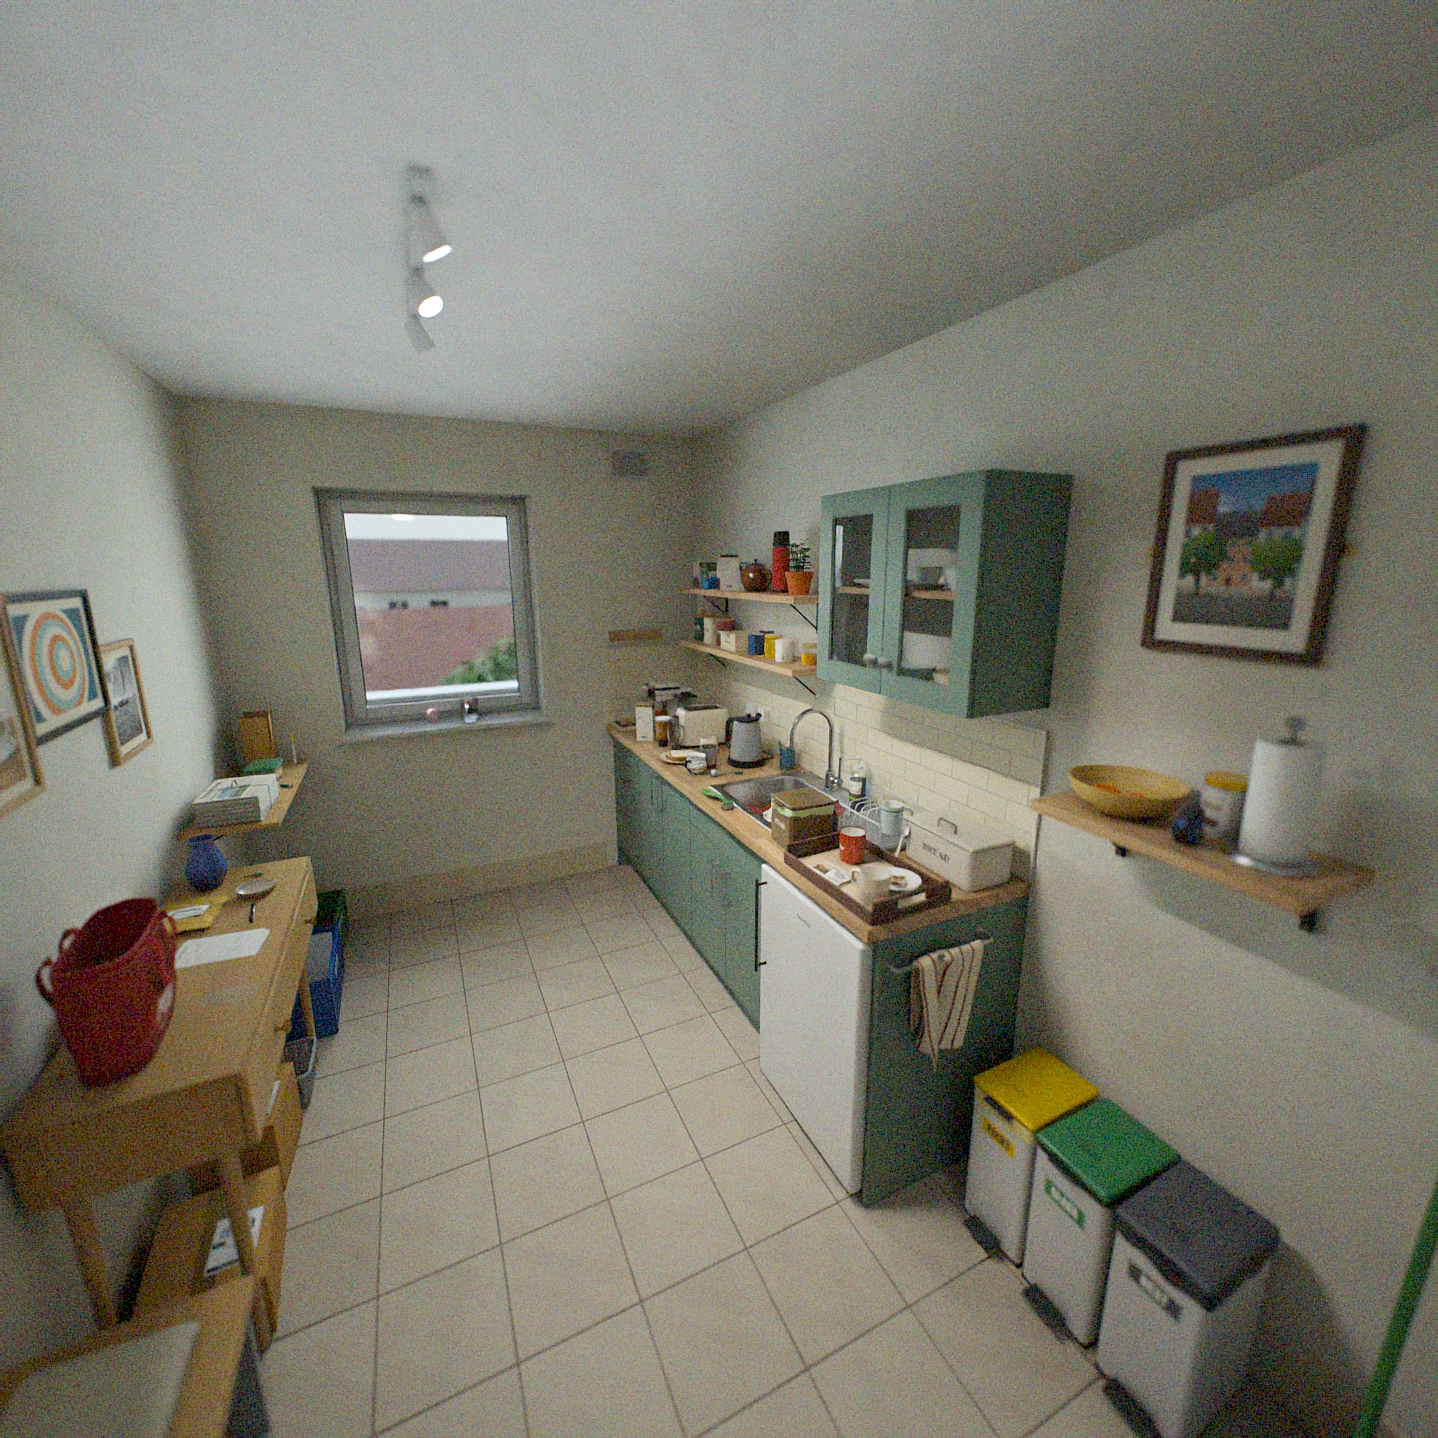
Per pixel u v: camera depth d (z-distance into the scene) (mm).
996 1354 1544
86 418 1918
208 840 2111
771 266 1592
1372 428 1169
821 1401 1459
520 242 1467
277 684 3114
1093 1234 1490
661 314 1896
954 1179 1982
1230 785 1330
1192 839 1312
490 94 1004
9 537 1478
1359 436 1170
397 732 3332
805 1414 1437
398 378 2533
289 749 3187
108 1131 1298
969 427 1979
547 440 3425
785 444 2910
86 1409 1067
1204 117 1065
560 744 3768
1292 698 1314
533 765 3723
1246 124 1082
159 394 2560
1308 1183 1369
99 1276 1374
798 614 2948
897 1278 1709
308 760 3134
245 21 867
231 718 3061
